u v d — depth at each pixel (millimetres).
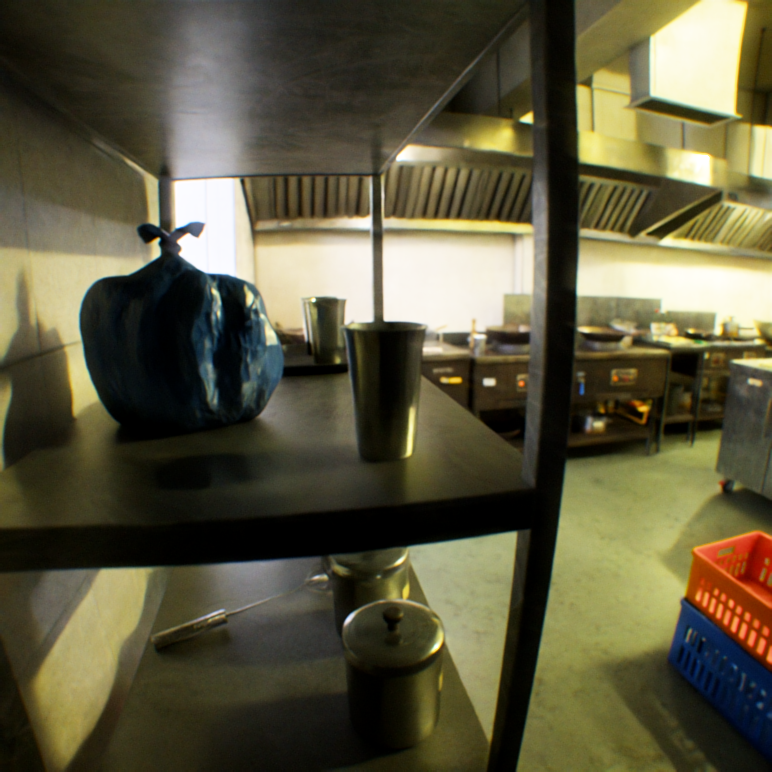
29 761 319
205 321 435
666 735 1248
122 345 438
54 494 318
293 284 3555
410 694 470
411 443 403
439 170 3103
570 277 307
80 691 491
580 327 3932
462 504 331
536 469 337
